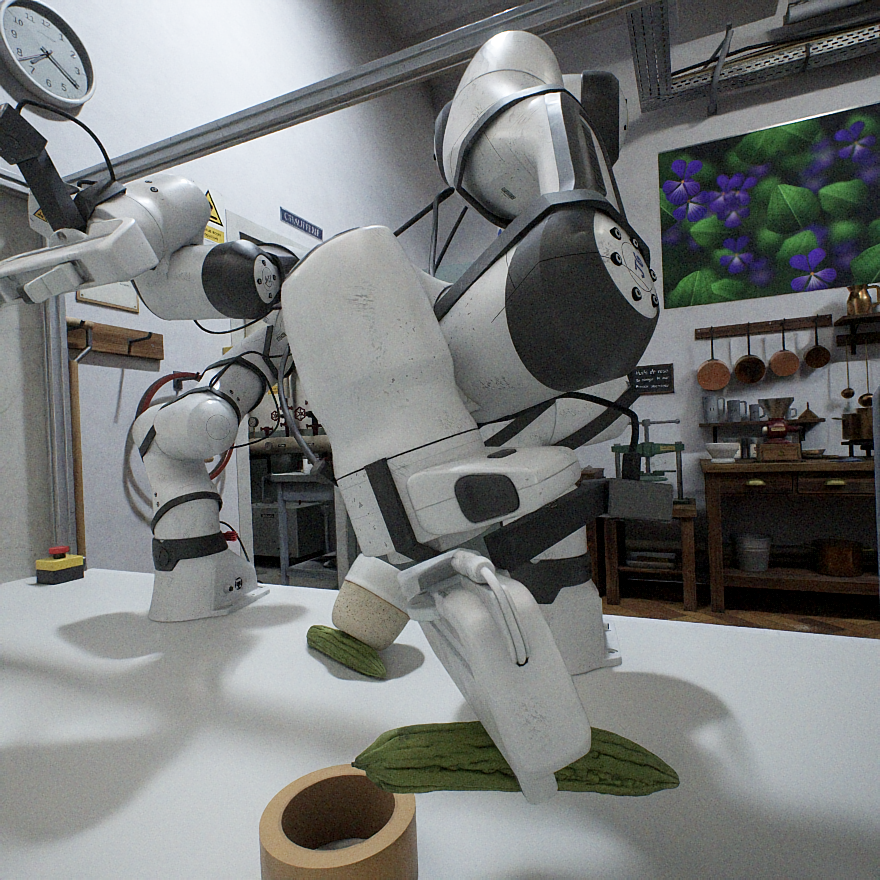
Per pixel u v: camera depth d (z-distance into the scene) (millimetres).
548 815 429
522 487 254
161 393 2150
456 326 330
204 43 2408
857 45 3234
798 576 3150
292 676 707
